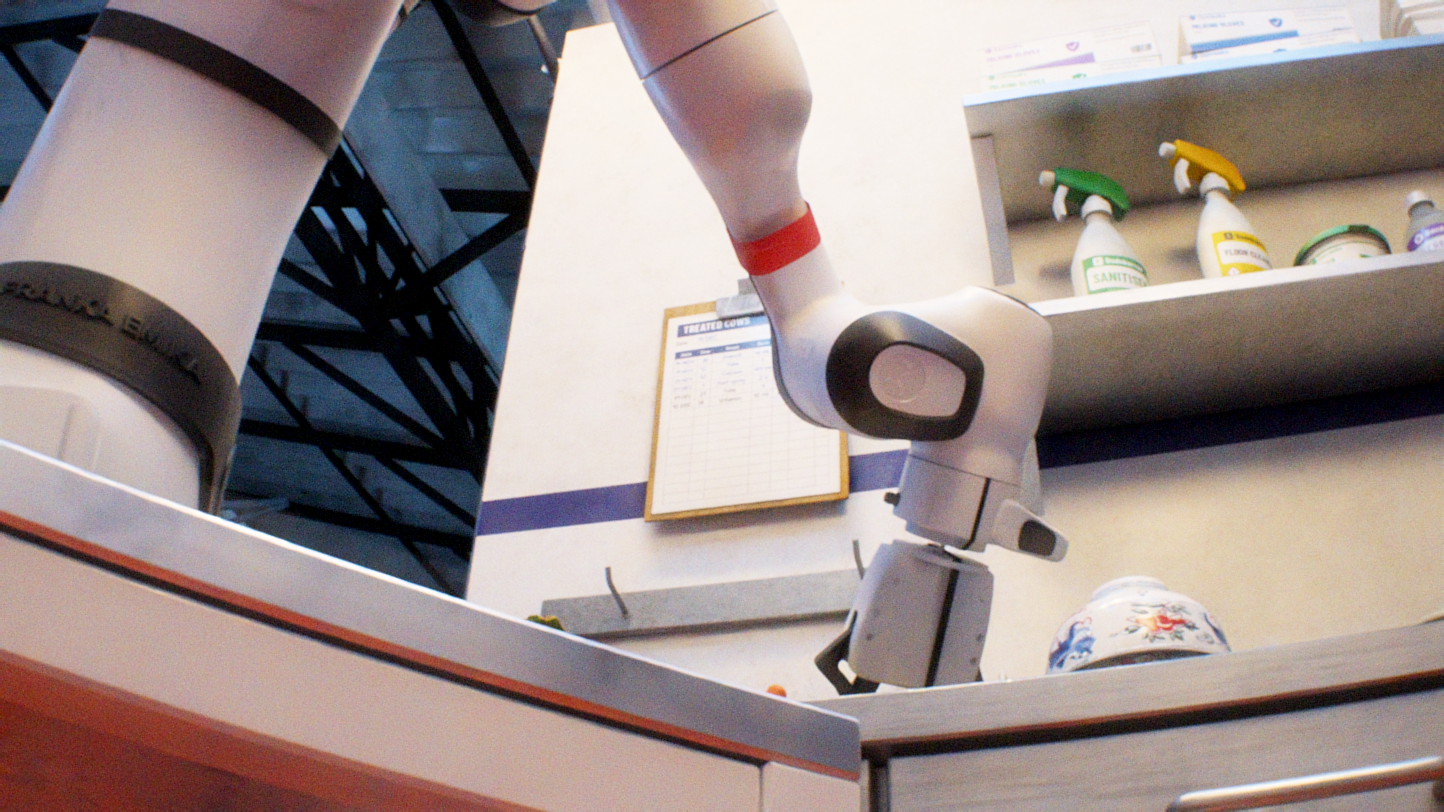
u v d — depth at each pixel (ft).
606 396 5.289
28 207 1.352
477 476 13.399
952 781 2.164
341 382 14.808
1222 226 4.301
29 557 0.711
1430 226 4.209
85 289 1.272
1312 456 4.261
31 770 1.083
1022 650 4.166
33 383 1.178
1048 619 4.204
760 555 4.655
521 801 0.812
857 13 6.327
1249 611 4.010
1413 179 4.816
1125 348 4.201
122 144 1.401
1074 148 4.890
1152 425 4.518
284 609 0.786
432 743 0.799
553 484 5.098
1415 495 4.057
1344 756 1.982
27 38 11.991
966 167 5.501
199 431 1.337
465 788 0.796
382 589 0.830
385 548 21.652
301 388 17.527
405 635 0.823
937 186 5.480
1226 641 2.395
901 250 5.321
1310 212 4.866
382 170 10.870
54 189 1.359
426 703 0.811
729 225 3.251
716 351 5.186
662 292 5.545
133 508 0.761
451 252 12.054
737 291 5.432
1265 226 4.887
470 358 12.971
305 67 1.559
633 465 5.046
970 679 3.174
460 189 12.205
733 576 4.634
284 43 1.529
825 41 6.258
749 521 4.753
